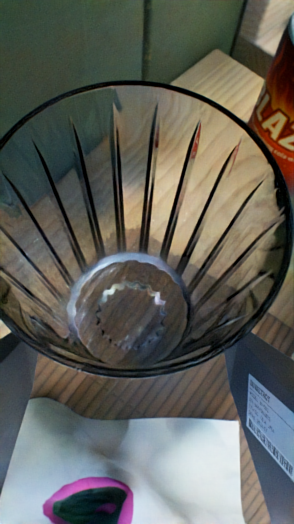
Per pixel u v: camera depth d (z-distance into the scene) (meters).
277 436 0.085
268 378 0.091
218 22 0.279
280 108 0.185
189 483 0.195
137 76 0.253
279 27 0.318
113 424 0.209
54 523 0.178
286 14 0.311
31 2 0.143
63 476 0.152
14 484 0.160
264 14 0.278
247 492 0.200
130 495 0.138
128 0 0.187
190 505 0.181
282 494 0.082
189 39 0.267
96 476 0.145
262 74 0.331
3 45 0.150
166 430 0.209
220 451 0.204
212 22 0.272
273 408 0.088
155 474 0.190
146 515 0.138
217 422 0.204
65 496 0.151
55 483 0.152
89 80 0.216
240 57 0.333
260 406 0.095
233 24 0.301
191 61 0.296
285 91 0.175
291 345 0.227
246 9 0.286
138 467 0.186
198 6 0.241
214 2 0.252
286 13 0.309
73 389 0.217
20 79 0.173
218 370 0.222
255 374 0.098
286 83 0.171
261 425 0.094
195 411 0.215
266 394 0.091
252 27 0.297
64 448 0.160
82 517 0.182
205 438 0.207
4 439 0.095
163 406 0.215
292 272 0.246
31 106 0.194
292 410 0.080
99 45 0.199
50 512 0.168
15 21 0.145
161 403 0.216
